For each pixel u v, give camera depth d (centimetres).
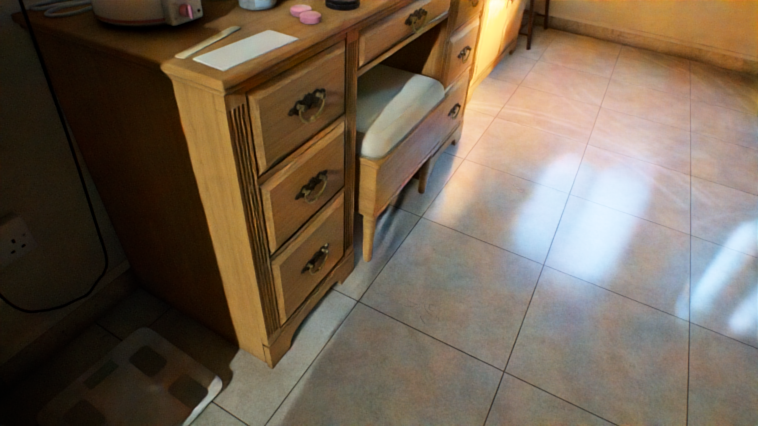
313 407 104.2
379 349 116.8
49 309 99.4
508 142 198.6
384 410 104.5
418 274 137.2
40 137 91.0
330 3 85.9
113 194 101.4
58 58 80.8
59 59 80.8
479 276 137.7
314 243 106.2
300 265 103.8
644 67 275.8
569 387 111.0
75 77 81.4
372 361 114.1
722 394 110.9
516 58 274.7
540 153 193.0
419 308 127.5
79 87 82.7
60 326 109.0
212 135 70.5
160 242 103.0
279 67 73.1
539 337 121.9
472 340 120.2
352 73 95.2
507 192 170.7
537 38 304.8
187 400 101.3
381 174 117.8
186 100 68.8
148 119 77.0
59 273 105.7
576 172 183.4
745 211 169.3
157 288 120.8
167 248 102.9
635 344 121.4
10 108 84.2
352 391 107.7
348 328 121.2
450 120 173.0
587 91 243.9
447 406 106.0
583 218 161.2
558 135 205.6
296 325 114.2
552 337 122.0
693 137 211.3
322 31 77.2
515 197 168.6
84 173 102.6
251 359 112.8
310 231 102.7
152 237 103.7
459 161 185.1
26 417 98.4
